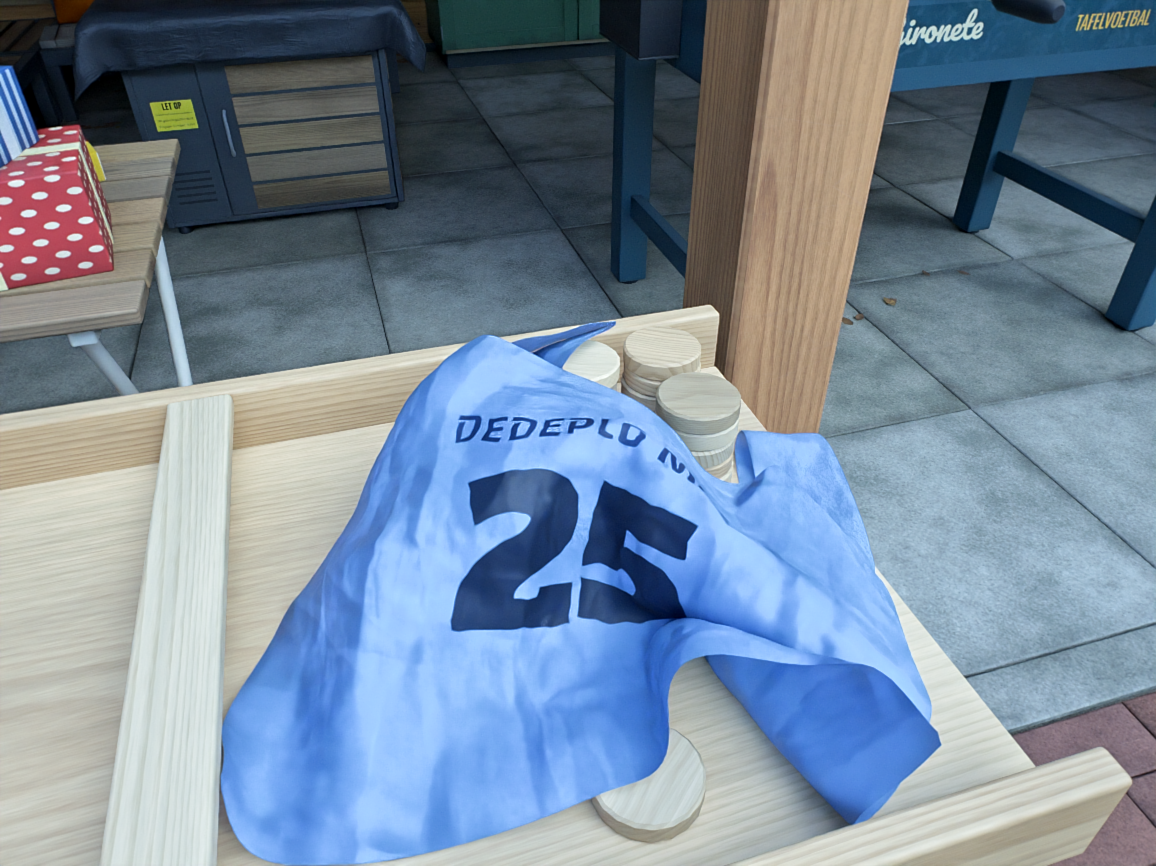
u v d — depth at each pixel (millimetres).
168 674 378
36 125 3526
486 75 4102
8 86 789
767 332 799
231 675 433
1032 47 1540
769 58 646
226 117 2467
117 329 2173
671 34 1590
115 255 858
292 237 2617
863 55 664
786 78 657
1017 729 1241
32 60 3309
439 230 2650
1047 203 2790
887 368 2002
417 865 355
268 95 2461
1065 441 1773
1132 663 1323
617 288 2333
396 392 593
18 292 799
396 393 594
